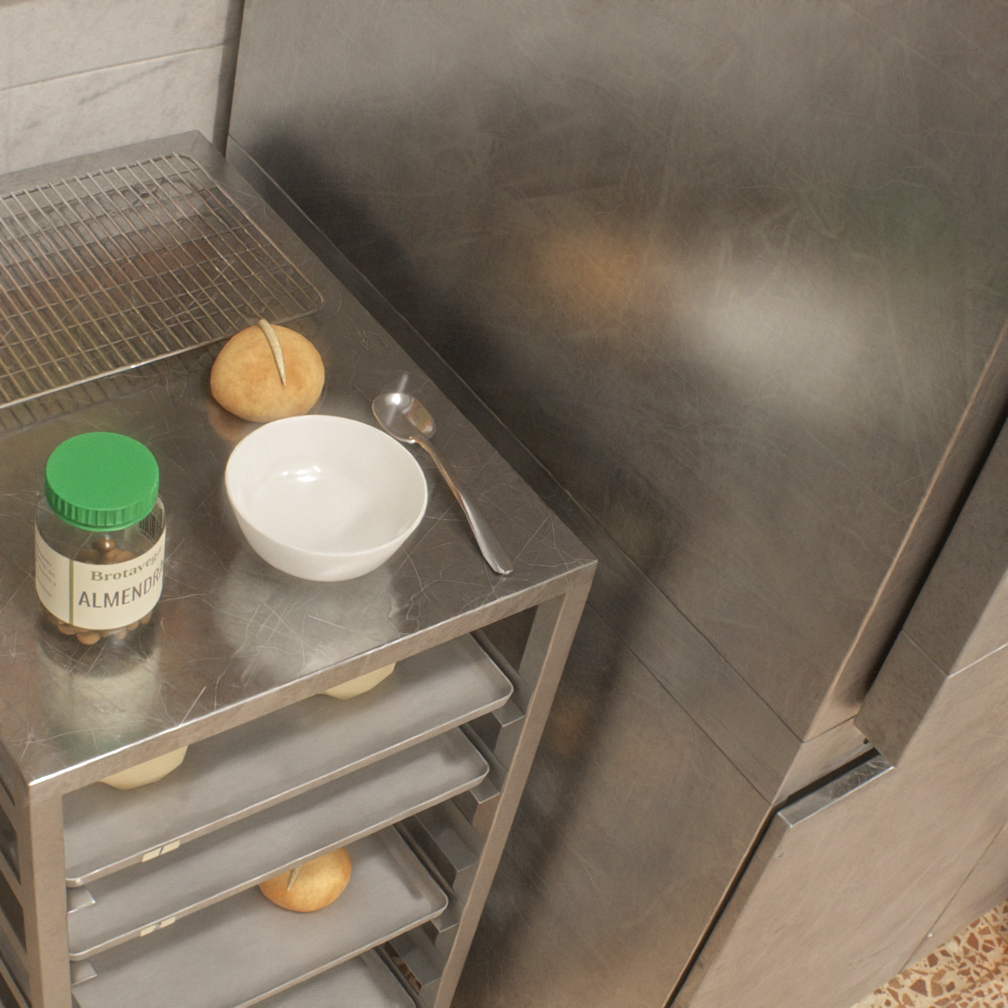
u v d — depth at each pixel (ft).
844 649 3.617
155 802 3.928
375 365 4.399
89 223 4.629
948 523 3.458
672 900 4.466
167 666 3.536
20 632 3.519
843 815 4.183
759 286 3.500
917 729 3.687
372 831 4.379
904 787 4.368
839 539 3.530
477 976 5.589
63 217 4.629
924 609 3.562
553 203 3.989
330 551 3.804
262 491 3.861
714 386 3.716
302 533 3.828
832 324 3.358
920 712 3.662
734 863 4.183
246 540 3.851
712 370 3.705
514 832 5.067
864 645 3.631
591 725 4.537
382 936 4.958
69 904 3.678
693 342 3.729
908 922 5.634
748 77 3.330
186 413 4.126
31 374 4.123
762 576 3.773
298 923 4.936
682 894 4.418
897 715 3.727
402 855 5.176
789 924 4.610
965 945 6.983
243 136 5.164
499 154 4.104
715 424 3.752
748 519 3.755
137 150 4.943
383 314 4.785
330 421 3.899
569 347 4.111
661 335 3.812
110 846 3.810
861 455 3.402
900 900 5.302
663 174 3.637
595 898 4.794
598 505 4.210
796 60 3.206
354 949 4.906
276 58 4.856
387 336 4.498
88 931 4.007
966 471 3.329
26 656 3.476
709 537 3.888
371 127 4.543
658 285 3.767
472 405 4.546
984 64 2.834
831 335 3.370
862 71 3.076
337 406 4.252
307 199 4.948
